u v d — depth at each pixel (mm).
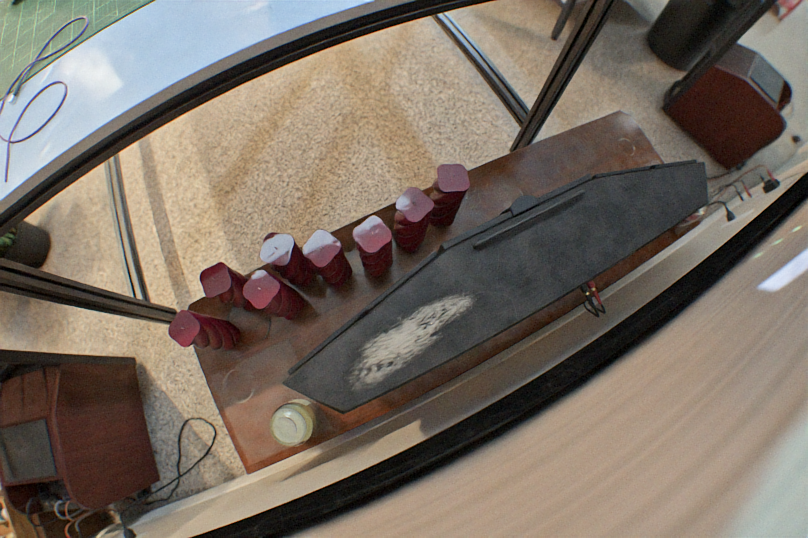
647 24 1635
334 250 679
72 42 428
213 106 1435
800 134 1519
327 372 542
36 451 687
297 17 427
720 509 129
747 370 222
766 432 151
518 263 583
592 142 972
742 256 507
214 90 464
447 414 771
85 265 1268
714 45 1074
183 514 867
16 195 381
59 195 1342
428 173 1364
